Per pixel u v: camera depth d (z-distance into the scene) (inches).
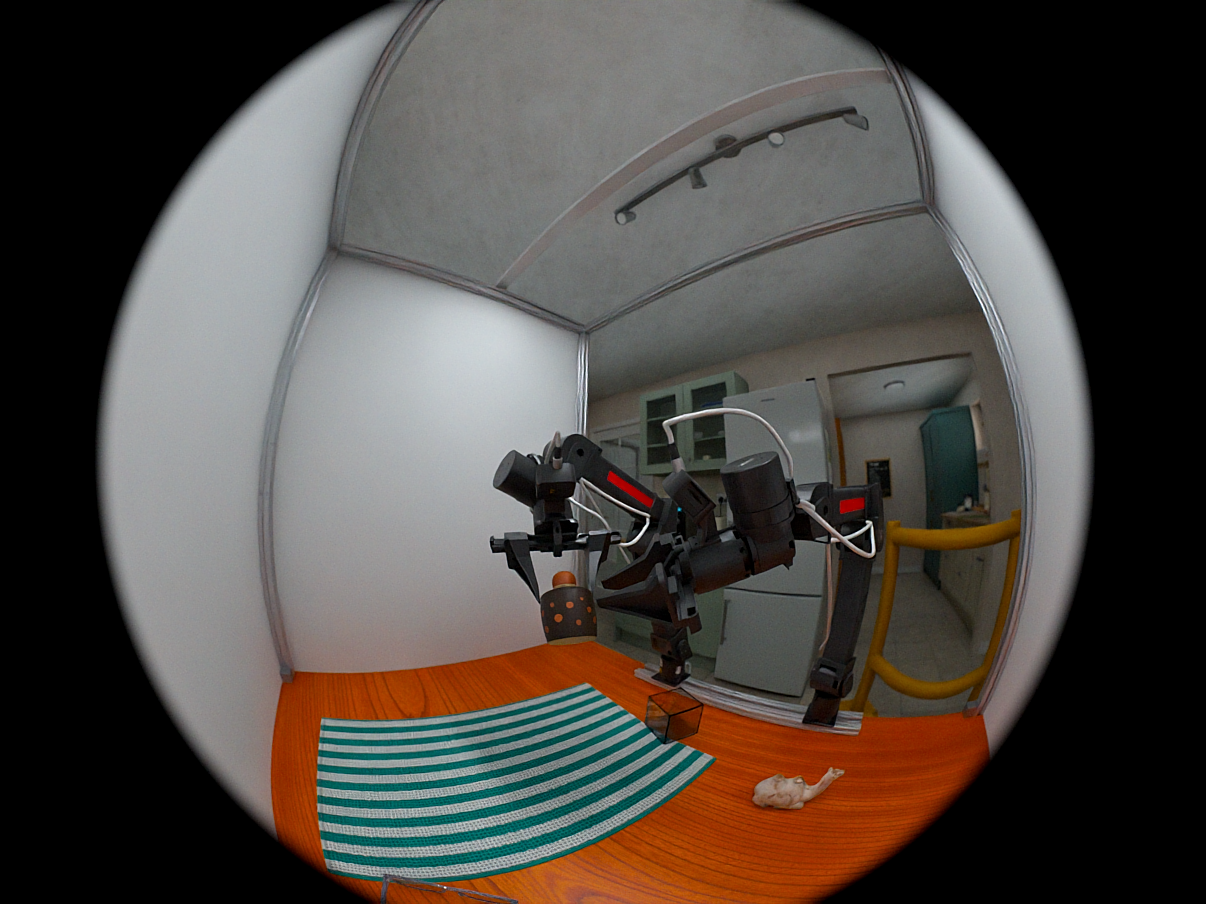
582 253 51.45
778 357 81.86
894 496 117.68
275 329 12.92
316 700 11.61
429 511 26.22
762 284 54.72
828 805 4.73
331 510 19.75
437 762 10.89
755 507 9.82
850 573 14.54
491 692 21.12
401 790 7.27
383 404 23.87
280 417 16.51
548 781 11.19
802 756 10.04
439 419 27.71
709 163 27.17
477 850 4.62
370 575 21.37
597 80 16.32
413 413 25.91
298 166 5.03
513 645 30.04
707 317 71.29
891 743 6.54
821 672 13.32
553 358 38.07
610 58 12.70
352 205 28.72
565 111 21.33
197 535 5.08
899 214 10.86
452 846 4.40
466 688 21.00
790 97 6.44
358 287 21.53
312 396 19.00
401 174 26.59
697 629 8.15
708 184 32.42
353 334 21.63
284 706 8.64
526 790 10.15
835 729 11.00
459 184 31.97
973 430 61.25
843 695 11.59
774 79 10.49
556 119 22.61
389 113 14.62
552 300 67.37
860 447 137.25
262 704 6.15
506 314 33.69
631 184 34.53
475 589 28.28
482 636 27.82
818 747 10.23
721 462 81.71
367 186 26.22
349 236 35.51
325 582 18.24
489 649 28.04
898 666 38.25
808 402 54.20
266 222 5.62
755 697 18.14
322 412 19.71
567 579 12.55
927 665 31.08
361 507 21.76
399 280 24.60
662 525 21.86
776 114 16.20
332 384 20.38
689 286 59.77
